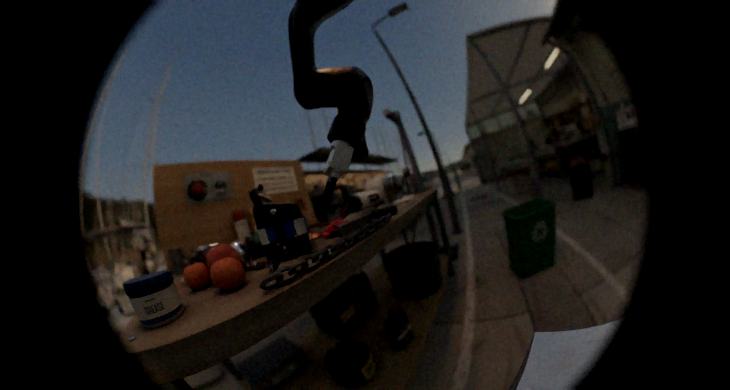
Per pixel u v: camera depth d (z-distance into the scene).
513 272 0.889
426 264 0.852
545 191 2.043
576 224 0.773
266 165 0.909
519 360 0.267
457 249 1.726
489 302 0.757
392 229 0.453
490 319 0.625
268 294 0.164
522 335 0.385
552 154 4.295
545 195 1.897
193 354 0.051
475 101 3.944
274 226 0.331
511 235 0.892
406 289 0.882
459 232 2.203
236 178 0.733
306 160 4.555
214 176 0.627
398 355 0.483
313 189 4.457
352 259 0.292
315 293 0.208
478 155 6.213
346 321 0.700
